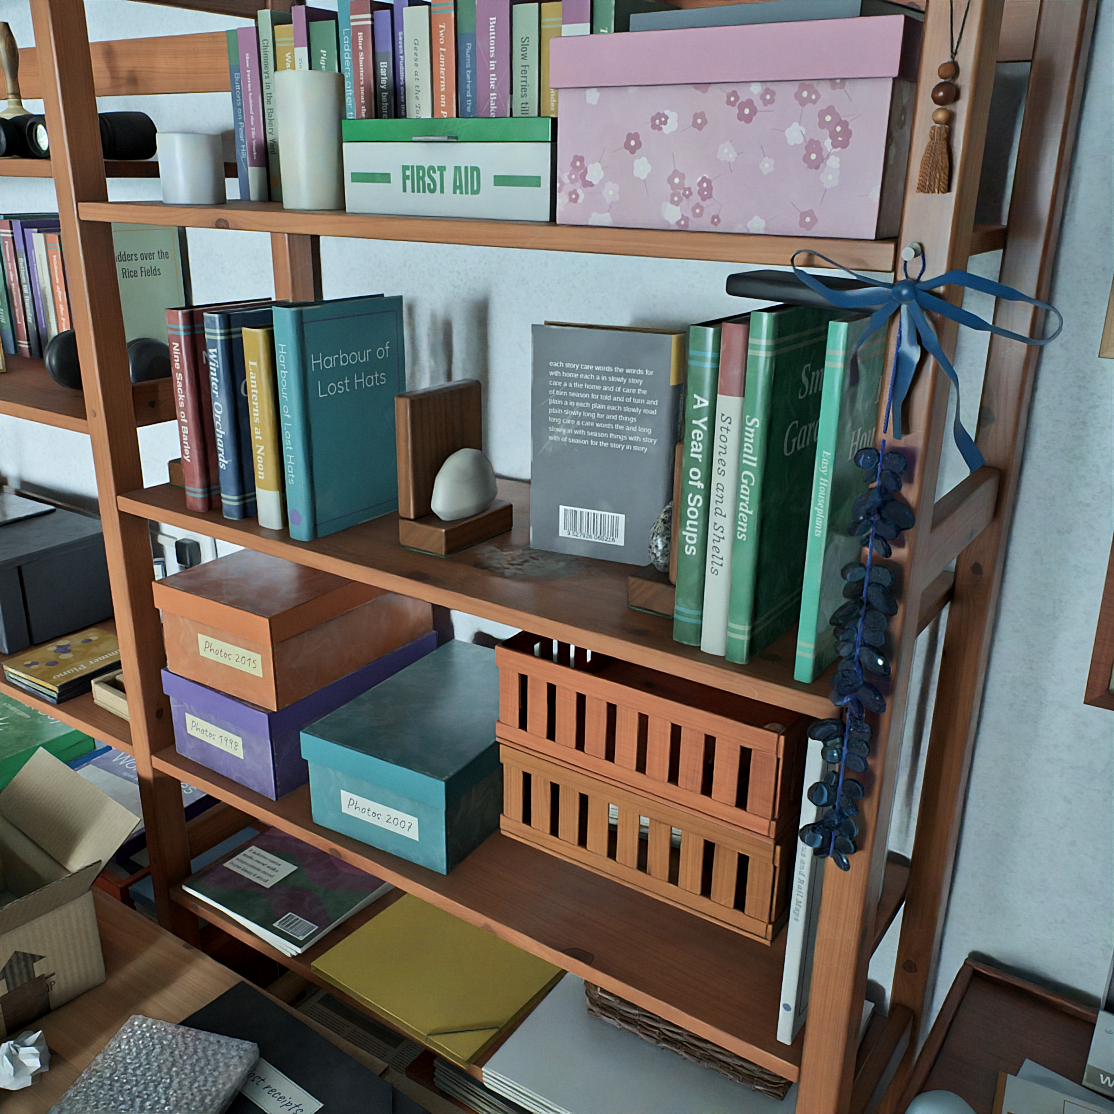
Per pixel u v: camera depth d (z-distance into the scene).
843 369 0.694
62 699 1.414
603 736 0.884
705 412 0.768
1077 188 0.867
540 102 0.965
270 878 1.350
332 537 1.059
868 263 0.651
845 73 0.632
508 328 1.228
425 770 1.056
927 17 0.595
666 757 0.853
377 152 0.884
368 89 1.058
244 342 1.029
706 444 0.775
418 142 0.860
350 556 1.008
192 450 1.108
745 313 0.829
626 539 0.991
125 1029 1.161
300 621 1.160
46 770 1.330
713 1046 1.035
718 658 0.809
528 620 0.888
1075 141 0.859
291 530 1.053
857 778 0.751
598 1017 1.116
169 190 1.048
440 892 1.058
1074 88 0.804
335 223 0.887
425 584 0.946
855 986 0.808
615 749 0.881
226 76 1.351
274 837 1.432
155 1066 1.087
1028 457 0.946
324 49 1.081
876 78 0.627
